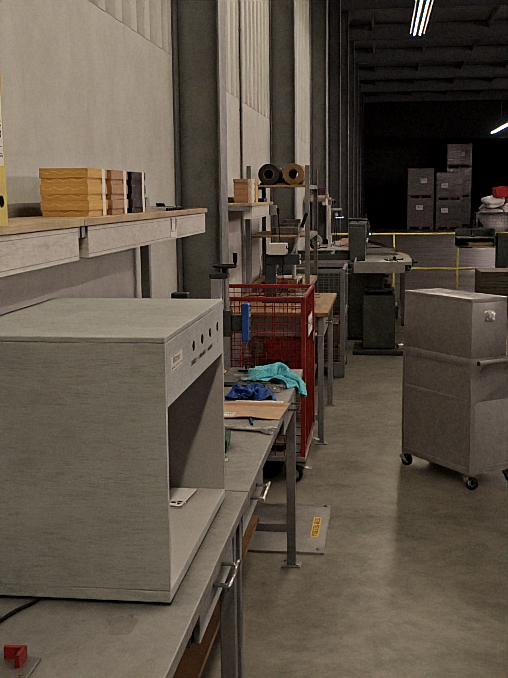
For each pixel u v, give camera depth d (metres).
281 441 5.930
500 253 14.302
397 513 5.093
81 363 1.788
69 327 1.902
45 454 1.824
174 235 3.595
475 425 5.455
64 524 1.841
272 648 3.594
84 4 3.548
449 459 5.621
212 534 2.227
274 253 6.929
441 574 4.273
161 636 1.715
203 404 2.443
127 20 4.194
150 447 1.796
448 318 5.524
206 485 2.475
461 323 5.431
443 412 5.632
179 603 1.853
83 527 1.837
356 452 6.299
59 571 1.857
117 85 4.001
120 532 1.829
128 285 4.203
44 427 1.816
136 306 2.254
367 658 3.509
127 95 4.159
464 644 3.610
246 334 4.040
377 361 9.695
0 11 2.769
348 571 4.318
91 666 1.608
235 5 7.278
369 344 10.174
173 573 1.922
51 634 1.727
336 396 8.044
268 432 3.154
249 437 3.113
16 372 1.806
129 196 3.163
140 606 1.841
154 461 1.799
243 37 7.613
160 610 1.823
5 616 1.788
